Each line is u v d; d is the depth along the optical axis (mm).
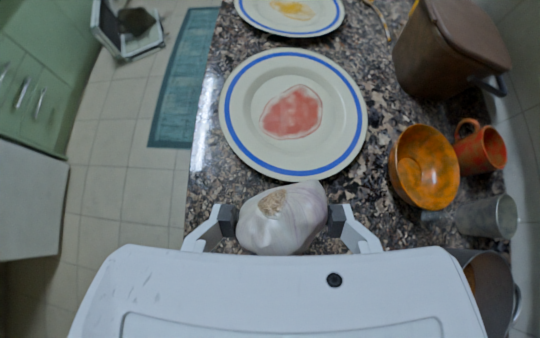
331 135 334
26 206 784
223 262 101
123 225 1105
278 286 90
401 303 77
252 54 369
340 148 318
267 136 330
